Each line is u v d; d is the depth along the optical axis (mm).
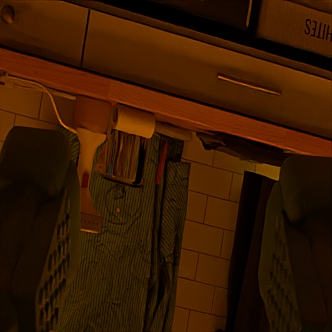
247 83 1687
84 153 1819
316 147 1720
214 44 1738
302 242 146
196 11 1737
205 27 2218
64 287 158
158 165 2051
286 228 149
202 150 2343
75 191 157
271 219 157
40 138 153
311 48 1814
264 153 1783
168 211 2243
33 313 131
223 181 2358
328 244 148
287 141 1709
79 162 1831
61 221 151
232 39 2106
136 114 1715
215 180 2354
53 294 147
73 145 2182
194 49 1709
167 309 2264
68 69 1625
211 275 2367
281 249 147
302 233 148
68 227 156
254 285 2040
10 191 150
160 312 2251
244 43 1954
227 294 2299
